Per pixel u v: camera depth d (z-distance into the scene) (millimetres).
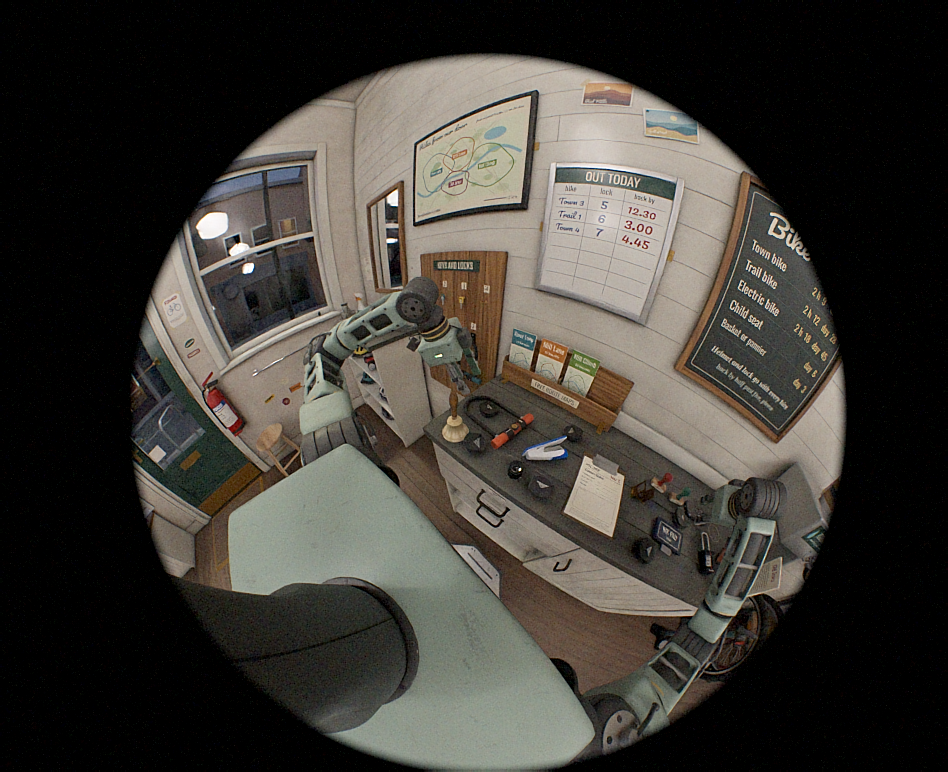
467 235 593
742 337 223
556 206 360
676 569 270
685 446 485
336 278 1079
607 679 370
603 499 438
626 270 367
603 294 449
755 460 280
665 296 342
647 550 315
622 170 190
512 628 67
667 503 415
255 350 784
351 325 308
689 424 449
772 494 86
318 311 1192
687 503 390
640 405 555
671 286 316
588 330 554
